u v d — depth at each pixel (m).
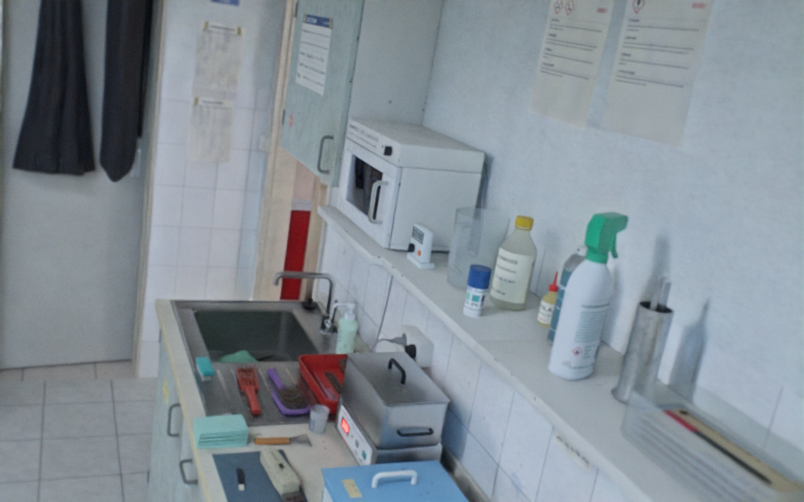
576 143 1.510
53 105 3.439
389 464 1.710
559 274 1.543
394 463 1.717
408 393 1.767
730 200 1.158
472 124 1.895
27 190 3.593
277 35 3.614
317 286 2.943
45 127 3.455
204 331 2.638
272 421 1.972
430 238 1.650
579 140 1.502
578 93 1.510
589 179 1.468
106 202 3.786
